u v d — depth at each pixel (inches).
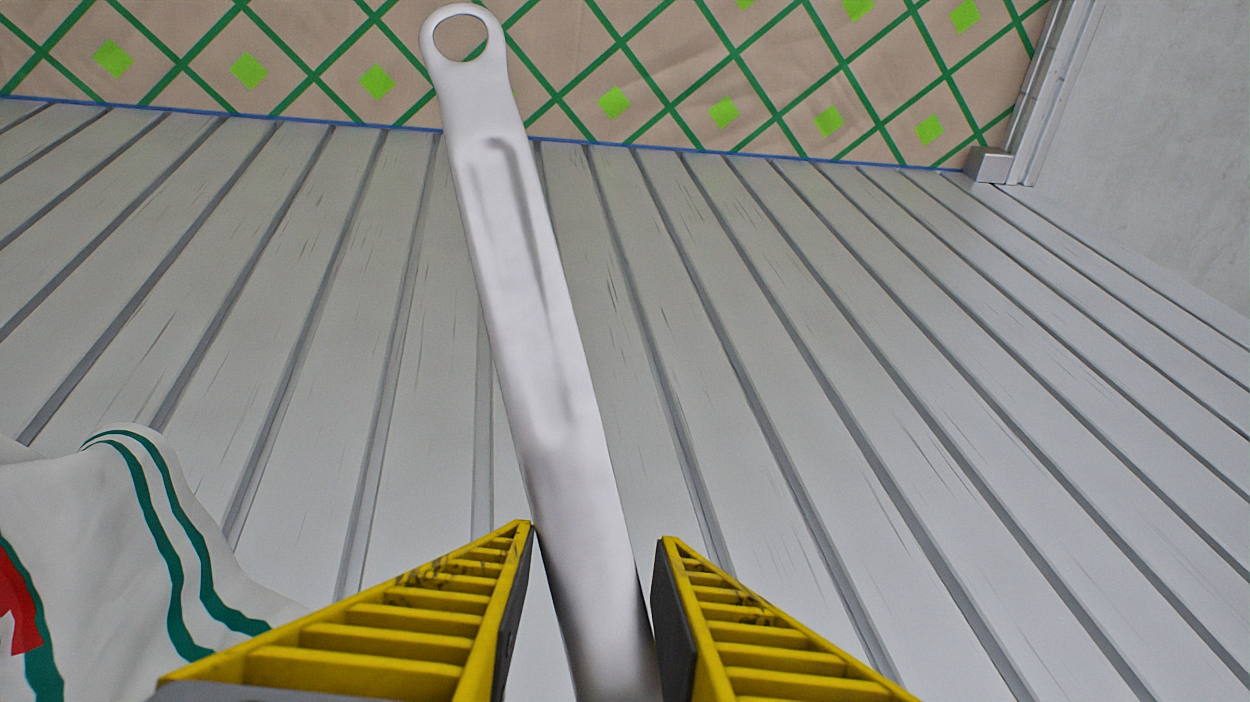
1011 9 36.91
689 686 4.97
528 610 13.72
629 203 31.37
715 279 26.21
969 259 30.52
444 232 26.91
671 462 17.67
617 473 17.13
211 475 15.65
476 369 20.00
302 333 20.75
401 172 31.37
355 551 15.03
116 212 25.27
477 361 20.36
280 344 19.90
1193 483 19.34
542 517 7.43
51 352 18.50
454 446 17.27
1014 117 39.28
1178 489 19.05
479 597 5.36
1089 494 18.47
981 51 37.73
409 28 33.99
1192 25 46.82
